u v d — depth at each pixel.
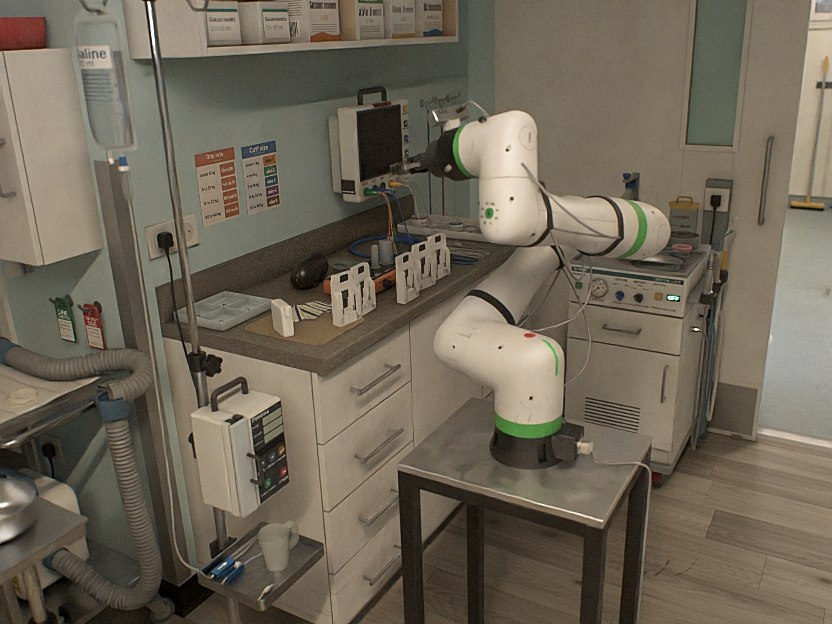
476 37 3.266
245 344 1.904
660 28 2.831
